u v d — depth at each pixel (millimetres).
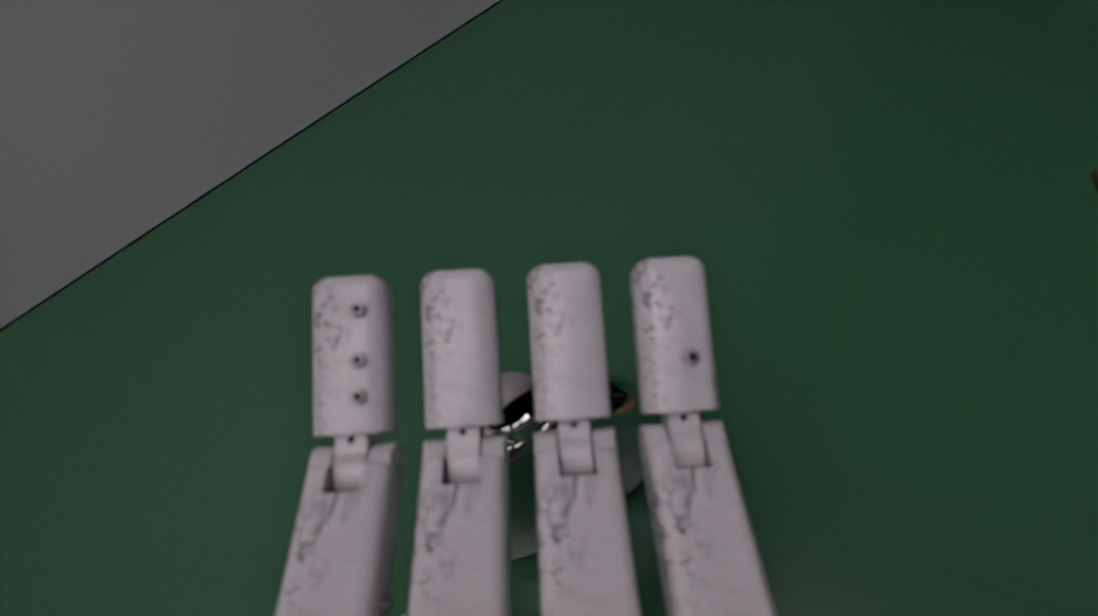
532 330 113
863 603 225
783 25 433
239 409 345
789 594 232
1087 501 227
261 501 307
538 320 112
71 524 326
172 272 430
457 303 112
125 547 310
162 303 413
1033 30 374
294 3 444
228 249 431
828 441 261
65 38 374
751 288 314
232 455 328
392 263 384
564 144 413
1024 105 342
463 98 472
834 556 235
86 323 420
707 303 114
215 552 297
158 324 402
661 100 416
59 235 429
